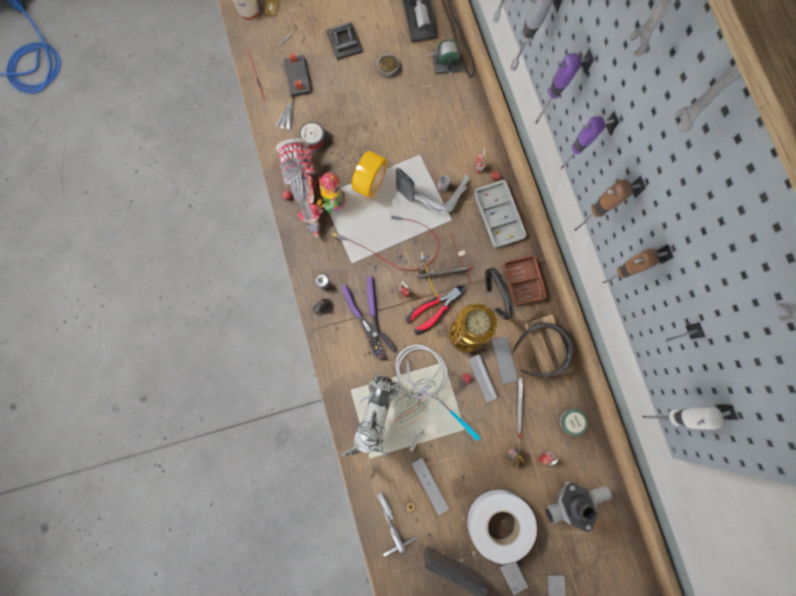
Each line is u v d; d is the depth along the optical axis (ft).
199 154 7.799
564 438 4.163
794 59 1.116
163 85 8.007
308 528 6.853
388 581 3.987
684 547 3.548
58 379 7.226
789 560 2.464
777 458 2.222
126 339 7.316
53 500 6.942
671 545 3.749
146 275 7.477
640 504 3.891
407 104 4.687
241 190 7.692
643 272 2.886
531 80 3.625
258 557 6.795
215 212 7.635
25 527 6.883
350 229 4.481
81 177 7.752
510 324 4.328
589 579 3.977
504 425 4.185
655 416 2.911
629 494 4.054
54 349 7.300
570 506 3.791
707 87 2.005
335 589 6.719
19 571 6.787
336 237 4.474
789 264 1.860
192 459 7.021
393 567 4.005
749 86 1.159
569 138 3.307
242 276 7.462
